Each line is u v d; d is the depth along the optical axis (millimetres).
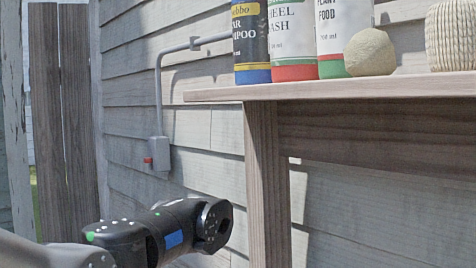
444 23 464
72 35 2308
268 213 909
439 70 480
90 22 2254
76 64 2325
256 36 796
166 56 1521
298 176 992
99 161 2267
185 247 598
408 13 707
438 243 692
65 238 2333
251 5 792
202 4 1285
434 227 700
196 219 626
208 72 1295
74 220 2352
